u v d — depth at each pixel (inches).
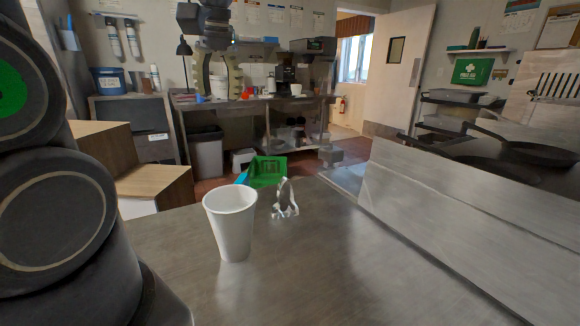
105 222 4.77
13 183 3.31
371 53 155.72
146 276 6.87
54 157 3.79
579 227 10.29
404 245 18.34
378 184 20.29
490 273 13.73
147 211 47.04
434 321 12.86
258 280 15.17
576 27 81.31
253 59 113.97
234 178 105.80
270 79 113.05
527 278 12.22
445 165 14.95
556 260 11.12
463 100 102.50
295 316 13.02
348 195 25.41
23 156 3.44
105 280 4.78
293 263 16.52
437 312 13.33
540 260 11.64
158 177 52.50
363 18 155.10
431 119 115.93
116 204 5.00
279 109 107.68
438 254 16.44
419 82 135.21
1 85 3.27
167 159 86.56
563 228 10.73
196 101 90.59
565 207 10.56
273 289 14.57
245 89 105.49
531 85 39.86
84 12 80.89
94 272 4.53
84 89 76.61
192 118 110.17
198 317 12.90
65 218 3.90
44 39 57.63
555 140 22.41
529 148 22.43
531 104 32.19
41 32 56.98
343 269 16.09
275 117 131.34
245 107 93.98
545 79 38.29
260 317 12.94
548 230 11.19
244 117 122.48
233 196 17.56
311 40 105.67
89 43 84.22
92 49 85.16
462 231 14.72
